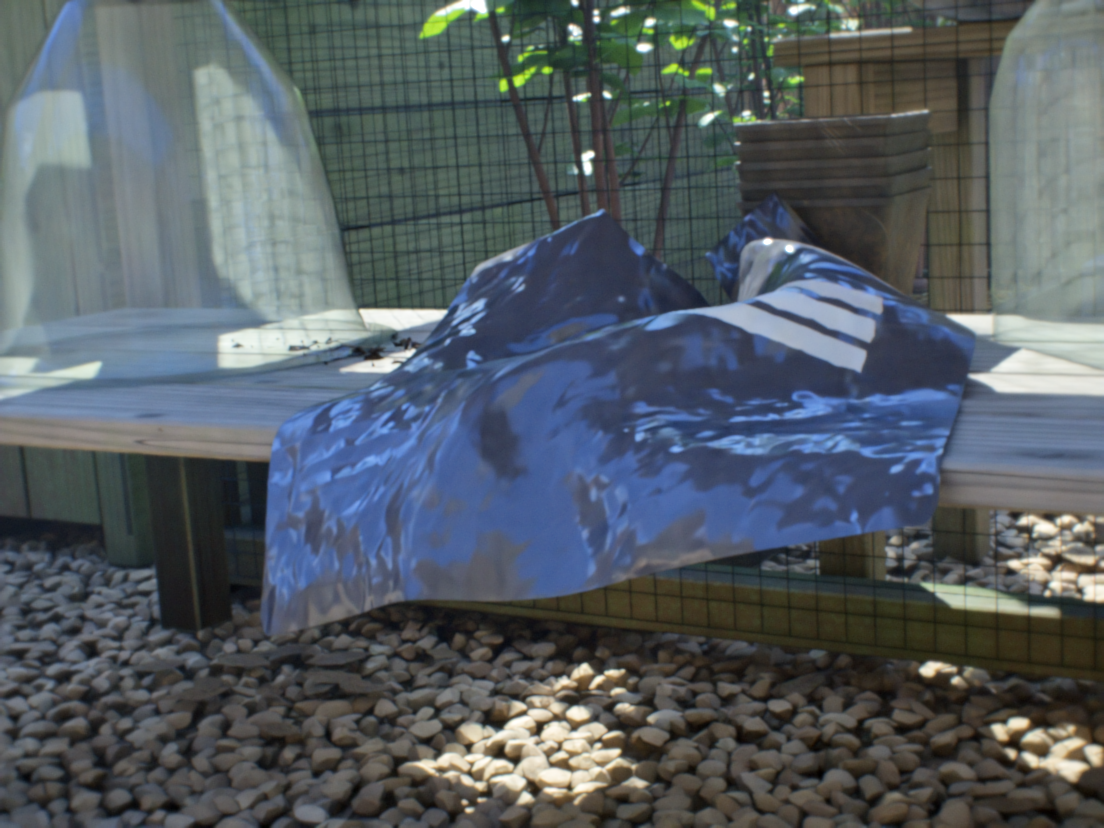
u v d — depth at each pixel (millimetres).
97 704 1301
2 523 1871
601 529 725
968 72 1459
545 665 1354
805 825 1017
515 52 2258
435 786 1112
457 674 1355
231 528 1564
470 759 1161
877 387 792
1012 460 667
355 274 1980
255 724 1246
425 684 1326
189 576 1460
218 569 1483
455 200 2151
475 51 2176
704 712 1200
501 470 757
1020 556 1572
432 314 1252
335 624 1472
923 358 807
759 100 1946
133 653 1437
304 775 1154
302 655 1405
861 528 659
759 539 678
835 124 958
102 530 1894
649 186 2600
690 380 781
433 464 762
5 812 1146
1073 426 723
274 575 798
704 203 2767
